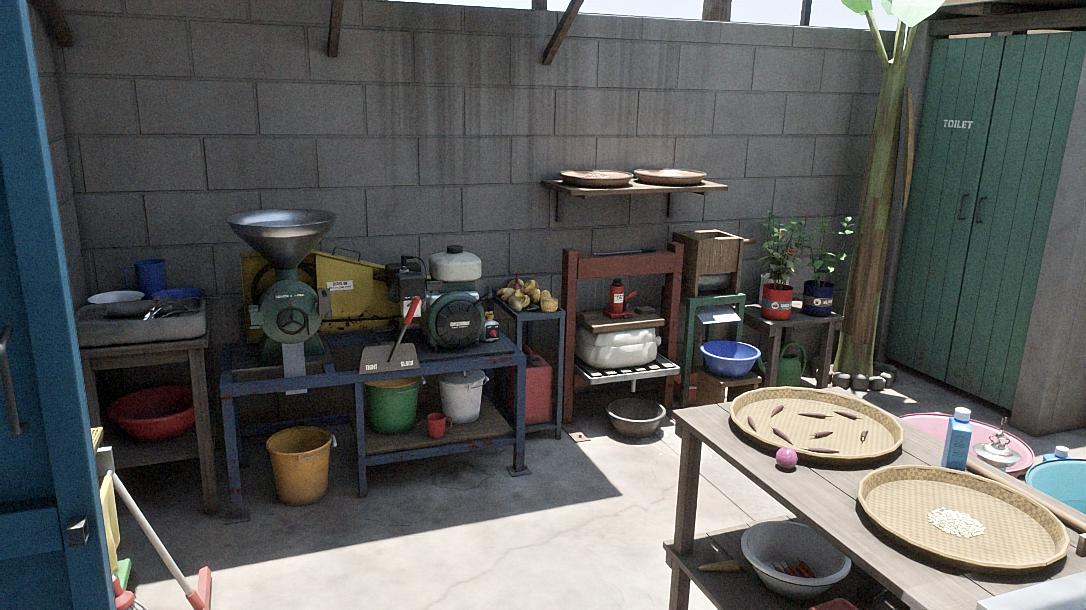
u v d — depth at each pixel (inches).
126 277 130.13
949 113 167.99
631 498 126.40
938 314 174.71
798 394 92.95
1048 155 148.11
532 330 157.51
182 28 123.75
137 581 102.95
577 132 152.47
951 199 169.09
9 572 38.25
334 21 123.58
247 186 133.20
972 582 59.50
